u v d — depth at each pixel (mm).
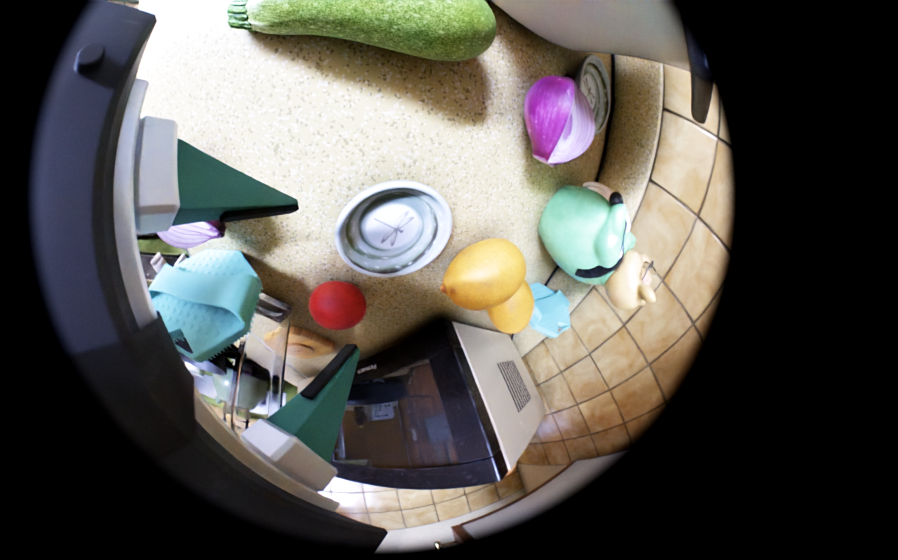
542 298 268
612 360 110
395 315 259
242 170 138
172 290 100
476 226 199
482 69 126
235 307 105
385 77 124
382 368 265
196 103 104
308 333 251
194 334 84
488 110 143
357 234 169
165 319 82
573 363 202
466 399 149
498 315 214
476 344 257
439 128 146
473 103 139
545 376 266
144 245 328
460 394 159
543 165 176
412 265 183
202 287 114
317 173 150
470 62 123
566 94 86
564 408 155
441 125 145
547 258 271
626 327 112
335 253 189
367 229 169
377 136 143
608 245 108
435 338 243
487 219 197
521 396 191
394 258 186
